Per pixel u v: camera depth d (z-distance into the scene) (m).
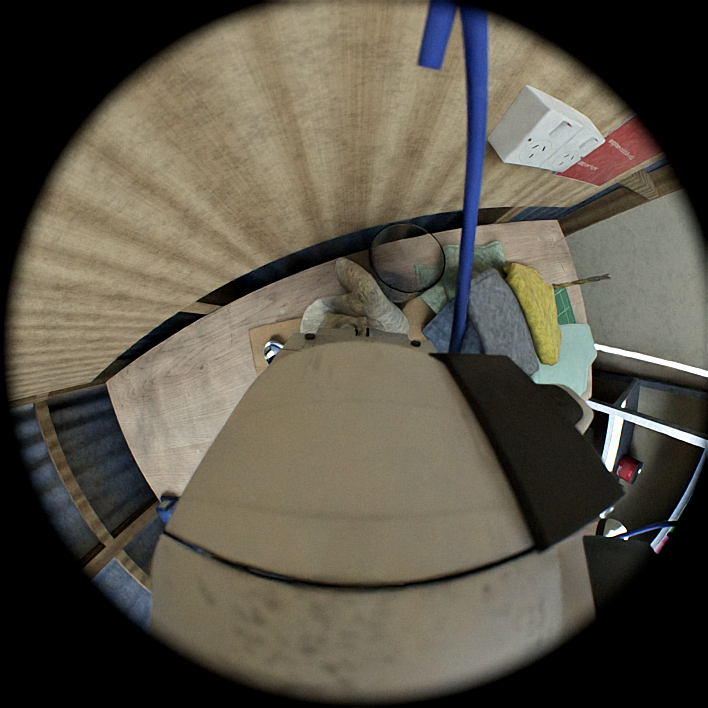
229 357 0.353
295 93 0.057
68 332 0.098
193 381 0.354
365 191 0.185
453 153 0.138
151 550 0.277
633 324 0.375
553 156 0.093
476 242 0.350
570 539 0.196
